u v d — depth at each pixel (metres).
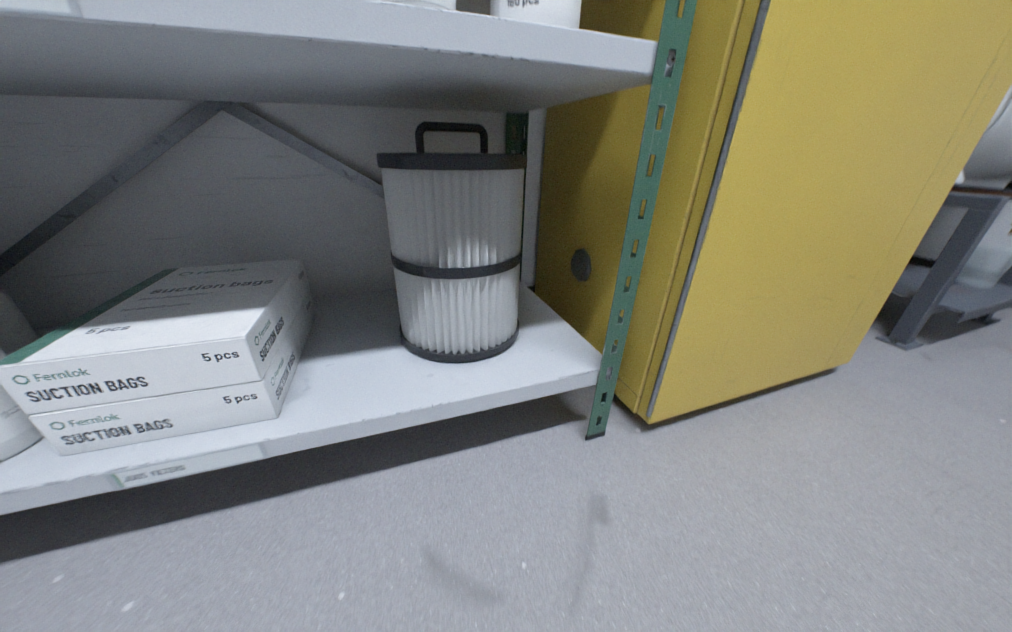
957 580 0.382
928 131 0.475
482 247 0.462
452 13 0.266
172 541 0.413
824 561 0.402
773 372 0.635
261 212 0.665
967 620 0.347
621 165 0.539
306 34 0.243
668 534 0.434
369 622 0.347
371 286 0.805
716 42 0.363
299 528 0.434
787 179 0.421
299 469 0.515
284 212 0.678
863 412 0.645
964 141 0.517
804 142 0.403
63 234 0.578
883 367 0.787
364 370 0.504
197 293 0.458
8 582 0.367
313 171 0.664
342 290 0.787
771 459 0.543
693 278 0.444
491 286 0.494
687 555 0.410
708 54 0.374
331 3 0.240
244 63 0.310
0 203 0.534
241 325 0.377
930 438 0.584
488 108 0.644
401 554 0.409
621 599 0.368
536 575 0.390
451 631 0.341
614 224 0.577
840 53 0.363
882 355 0.836
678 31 0.326
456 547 0.418
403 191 0.431
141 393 0.348
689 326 0.485
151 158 0.555
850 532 0.434
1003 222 1.128
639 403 0.586
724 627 0.345
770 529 0.439
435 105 0.609
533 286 0.951
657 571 0.394
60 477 0.328
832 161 0.434
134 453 0.357
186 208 0.621
